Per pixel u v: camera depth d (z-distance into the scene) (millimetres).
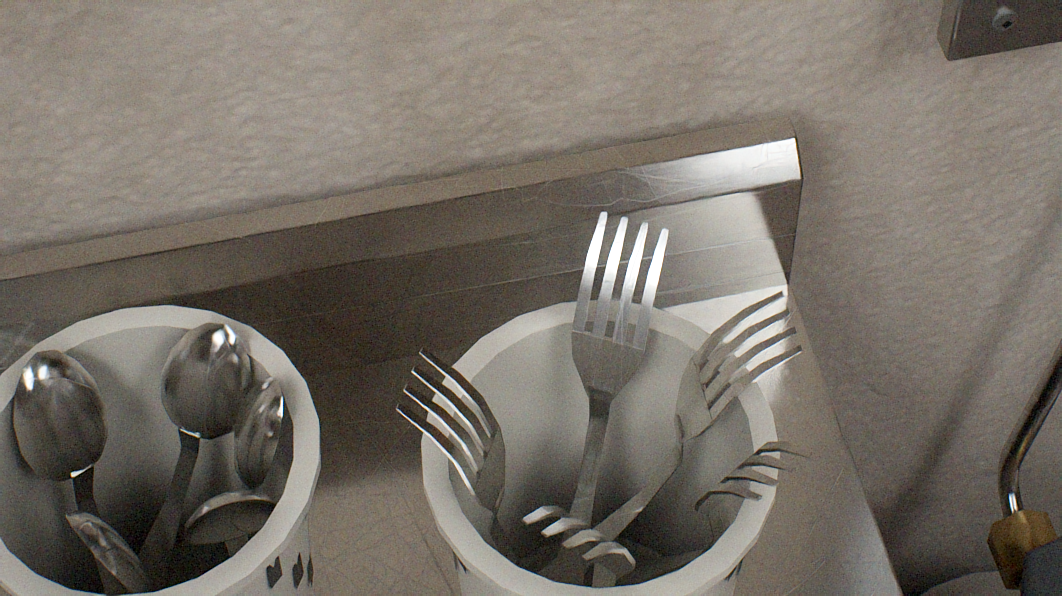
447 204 798
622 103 832
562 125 833
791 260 860
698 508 643
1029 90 888
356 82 786
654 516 770
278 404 661
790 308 864
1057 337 1042
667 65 821
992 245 968
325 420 827
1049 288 1007
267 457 667
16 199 790
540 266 822
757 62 833
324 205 796
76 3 724
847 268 954
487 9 774
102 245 782
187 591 631
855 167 899
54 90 752
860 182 908
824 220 922
